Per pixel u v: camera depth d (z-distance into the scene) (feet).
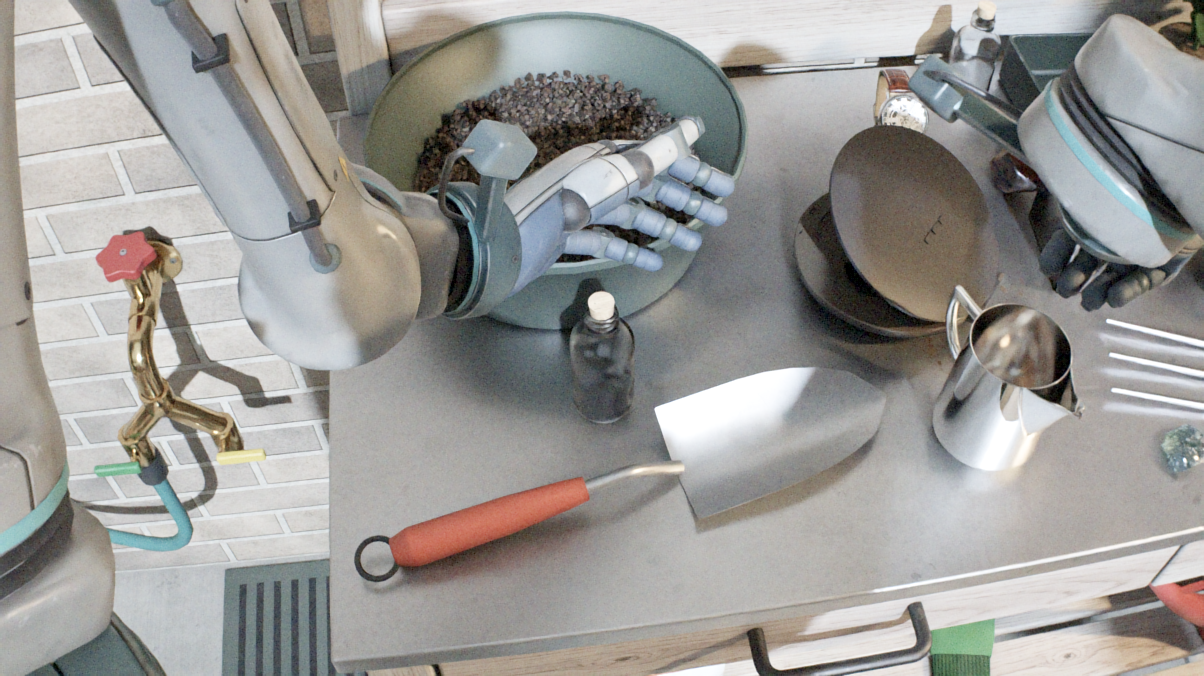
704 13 2.935
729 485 2.261
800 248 2.576
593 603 2.120
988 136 1.508
